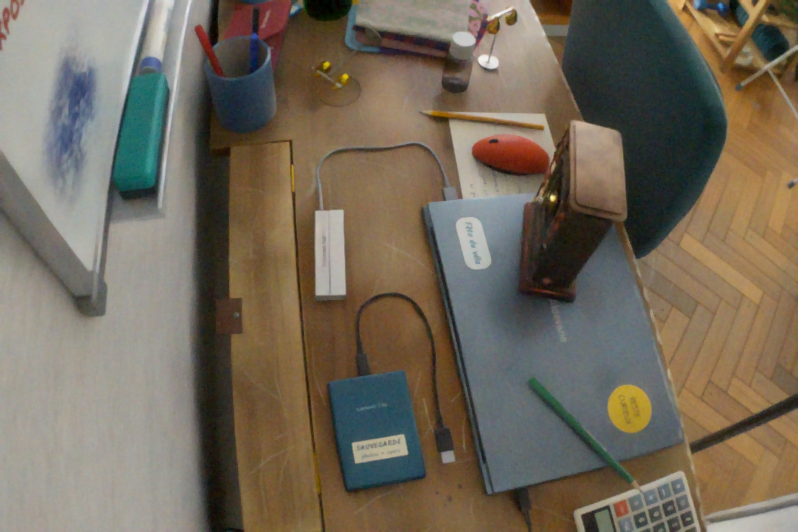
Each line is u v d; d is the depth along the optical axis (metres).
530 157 0.691
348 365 0.586
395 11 0.818
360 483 0.520
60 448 0.258
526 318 0.602
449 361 0.596
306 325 0.602
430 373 0.589
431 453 0.551
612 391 0.571
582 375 0.577
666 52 0.573
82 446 0.287
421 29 0.800
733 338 1.459
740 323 1.483
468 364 0.575
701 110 0.534
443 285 0.617
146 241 0.470
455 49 0.704
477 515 0.526
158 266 0.503
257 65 0.696
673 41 0.561
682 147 0.580
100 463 0.309
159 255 0.509
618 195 0.485
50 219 0.260
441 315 0.619
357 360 0.580
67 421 0.273
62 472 0.255
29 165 0.237
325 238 0.635
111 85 0.359
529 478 0.526
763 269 1.576
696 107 0.540
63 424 0.268
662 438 0.551
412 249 0.653
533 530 0.521
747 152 1.801
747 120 1.881
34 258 0.257
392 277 0.635
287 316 0.604
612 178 0.493
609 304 0.617
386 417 0.552
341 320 0.608
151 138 0.352
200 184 0.731
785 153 1.830
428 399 0.576
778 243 1.629
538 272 0.588
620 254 0.648
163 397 0.471
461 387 0.580
